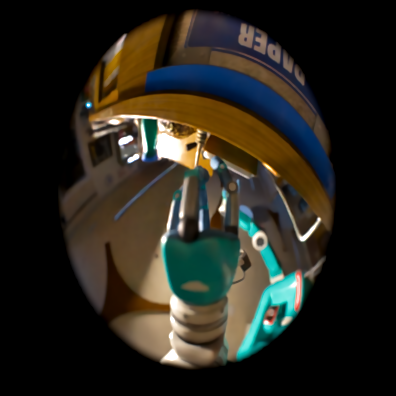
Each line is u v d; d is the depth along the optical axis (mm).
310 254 1457
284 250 1903
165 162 3943
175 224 100
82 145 778
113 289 680
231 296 1198
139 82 88
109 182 1891
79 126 544
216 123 80
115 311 447
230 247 56
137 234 1639
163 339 500
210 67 58
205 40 50
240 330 672
